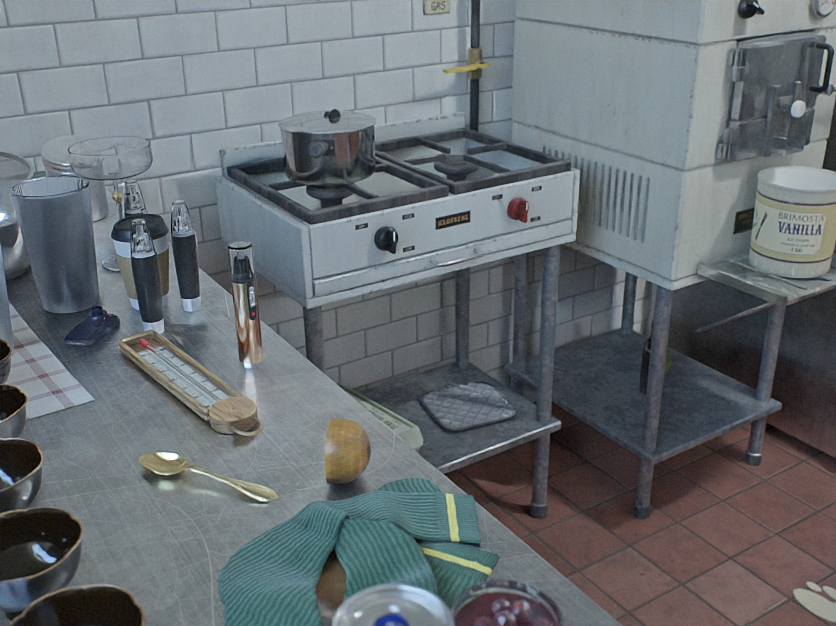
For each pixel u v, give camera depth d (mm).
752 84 1773
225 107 1874
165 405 908
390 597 431
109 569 687
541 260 2507
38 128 1694
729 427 2204
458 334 2297
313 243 1563
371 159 1720
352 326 2238
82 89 1712
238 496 768
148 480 791
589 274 2628
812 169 1902
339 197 1738
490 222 1760
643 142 1875
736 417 2235
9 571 657
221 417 855
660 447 2119
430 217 1678
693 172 1815
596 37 1917
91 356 1008
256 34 1855
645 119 1856
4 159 1682
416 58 2075
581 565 2040
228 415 858
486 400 2161
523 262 2346
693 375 2432
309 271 1578
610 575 2007
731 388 2366
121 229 1068
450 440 2026
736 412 2257
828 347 2279
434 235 1698
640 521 2177
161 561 694
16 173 1537
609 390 2366
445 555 688
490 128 2257
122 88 1750
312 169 1673
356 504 742
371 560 668
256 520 738
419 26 2051
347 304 2210
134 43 1734
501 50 2193
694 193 1838
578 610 640
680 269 1897
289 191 1926
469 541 704
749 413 2251
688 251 1891
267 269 1715
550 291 1951
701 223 1882
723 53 1743
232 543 712
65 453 832
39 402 914
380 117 2078
